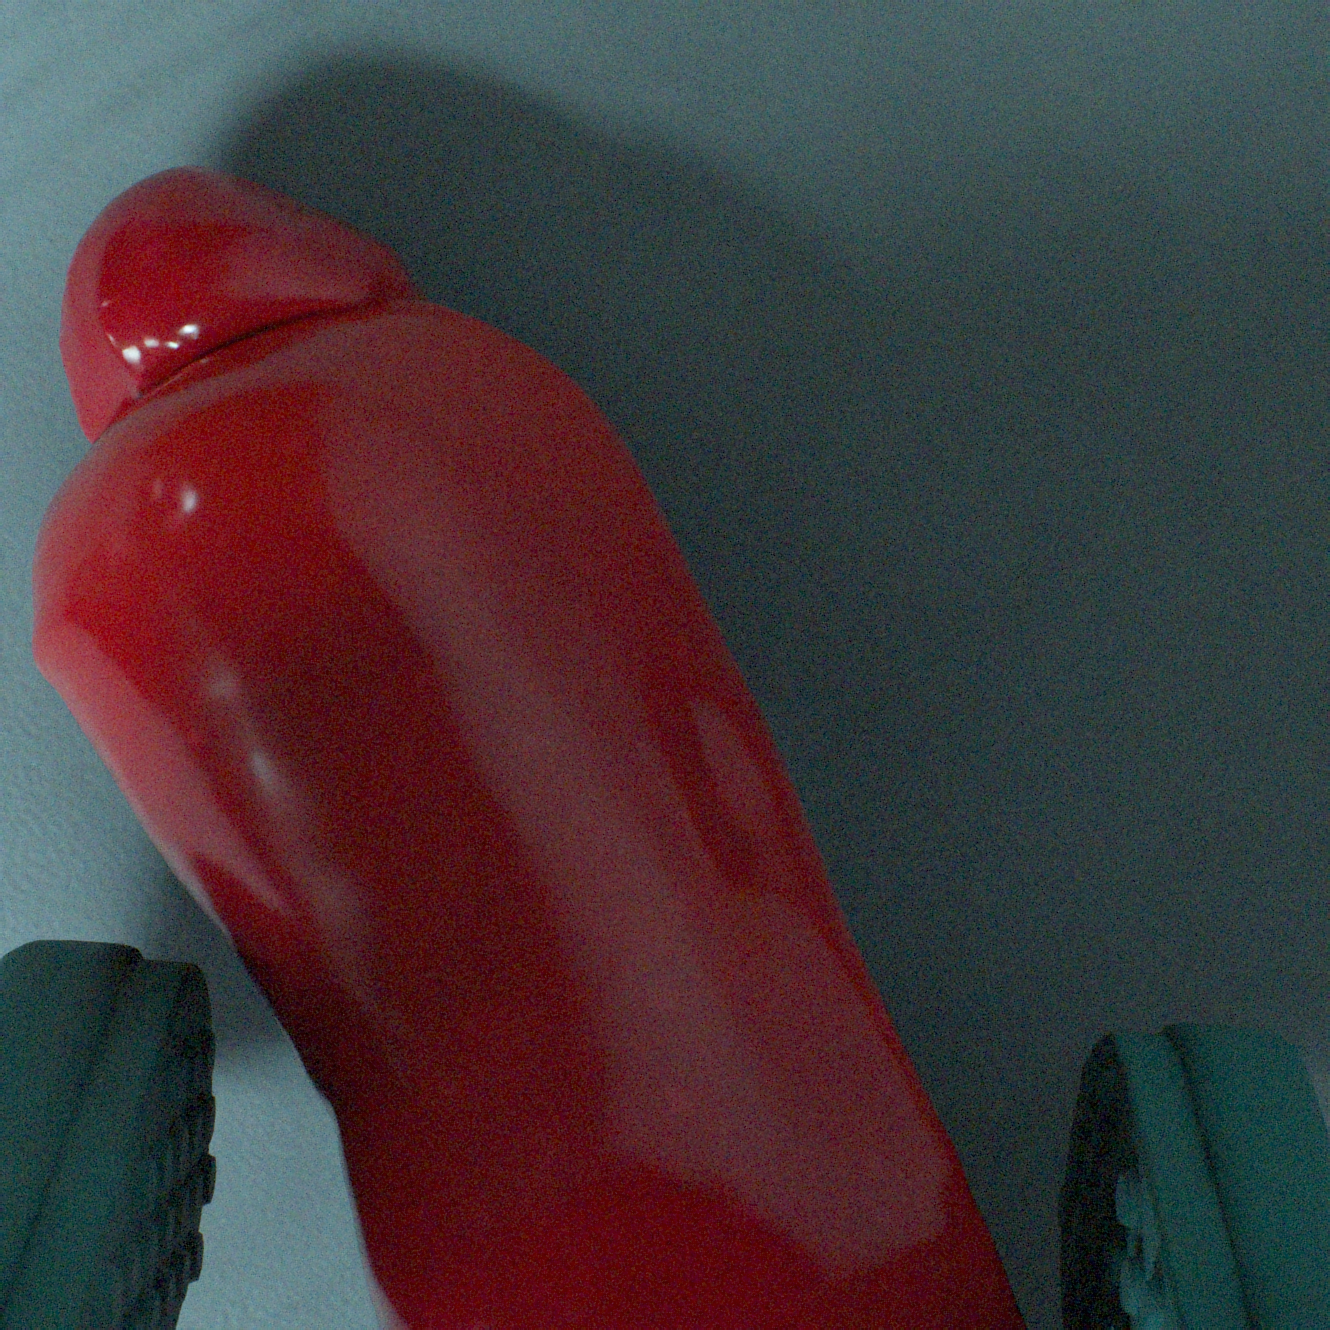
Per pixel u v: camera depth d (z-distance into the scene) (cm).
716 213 15.4
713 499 15.7
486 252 15.3
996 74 15.4
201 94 15.0
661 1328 12.3
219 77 15.0
